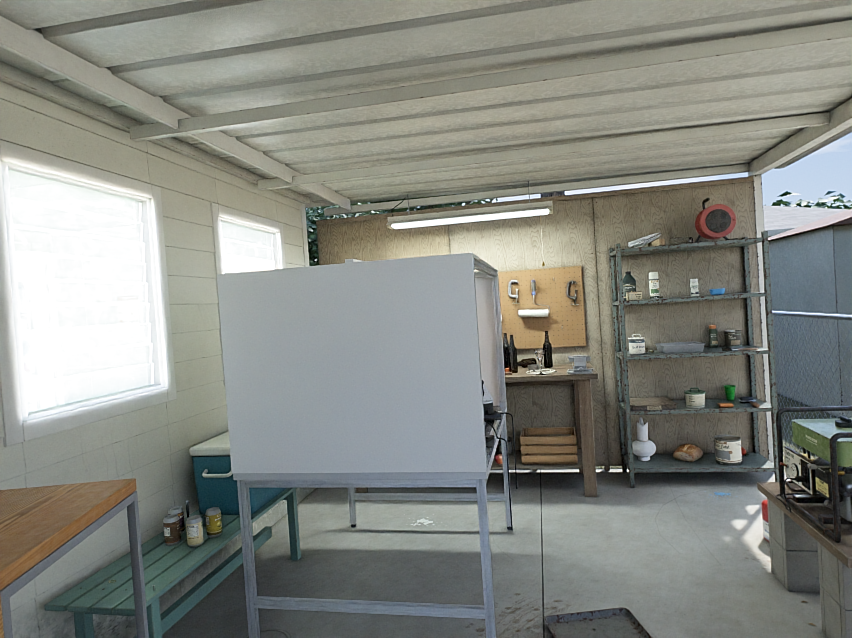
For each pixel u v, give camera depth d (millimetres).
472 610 2191
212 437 3185
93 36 1839
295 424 2296
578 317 4449
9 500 1461
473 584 2815
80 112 2359
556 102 2698
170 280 2903
